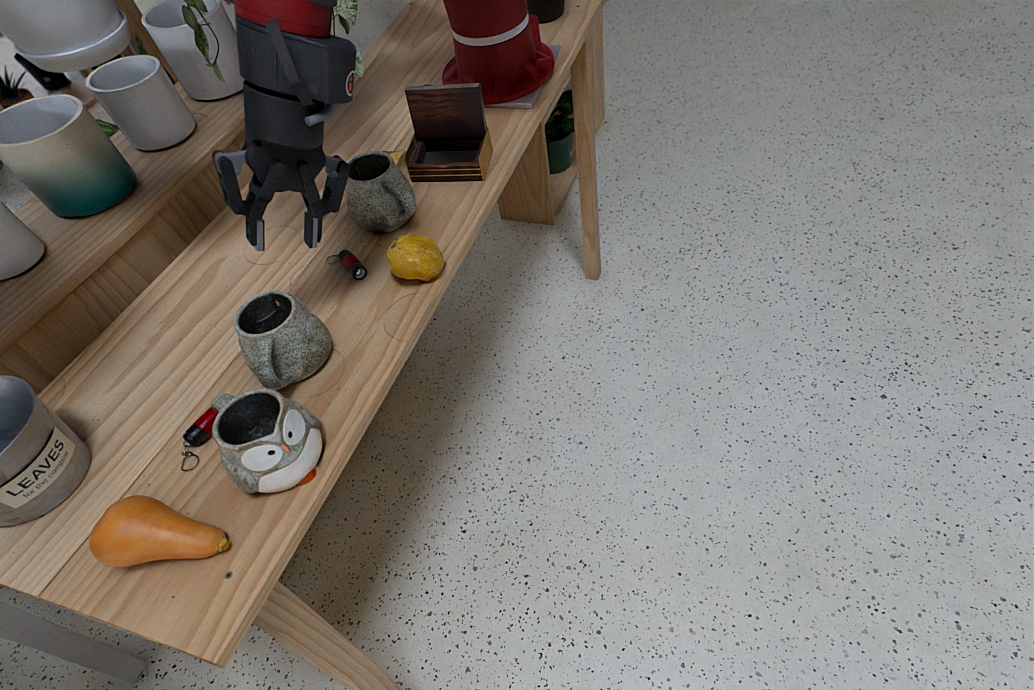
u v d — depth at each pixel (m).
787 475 1.416
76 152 0.936
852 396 1.513
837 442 1.448
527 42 1.127
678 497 1.420
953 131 2.018
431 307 0.868
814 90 2.265
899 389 1.508
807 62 2.373
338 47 0.617
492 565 1.388
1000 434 1.413
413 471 1.564
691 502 1.408
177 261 1.002
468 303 1.897
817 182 1.980
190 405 0.815
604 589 1.323
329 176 0.744
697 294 1.779
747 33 2.561
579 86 1.427
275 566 0.663
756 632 1.238
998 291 1.636
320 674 1.314
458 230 0.952
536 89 1.142
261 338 0.747
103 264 0.957
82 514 0.739
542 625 1.299
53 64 0.693
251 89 0.636
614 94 2.466
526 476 1.507
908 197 1.880
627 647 1.252
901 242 1.781
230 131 1.110
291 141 0.656
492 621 1.318
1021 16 2.308
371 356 0.820
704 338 1.680
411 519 1.486
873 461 1.411
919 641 1.199
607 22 2.808
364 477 1.576
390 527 1.482
